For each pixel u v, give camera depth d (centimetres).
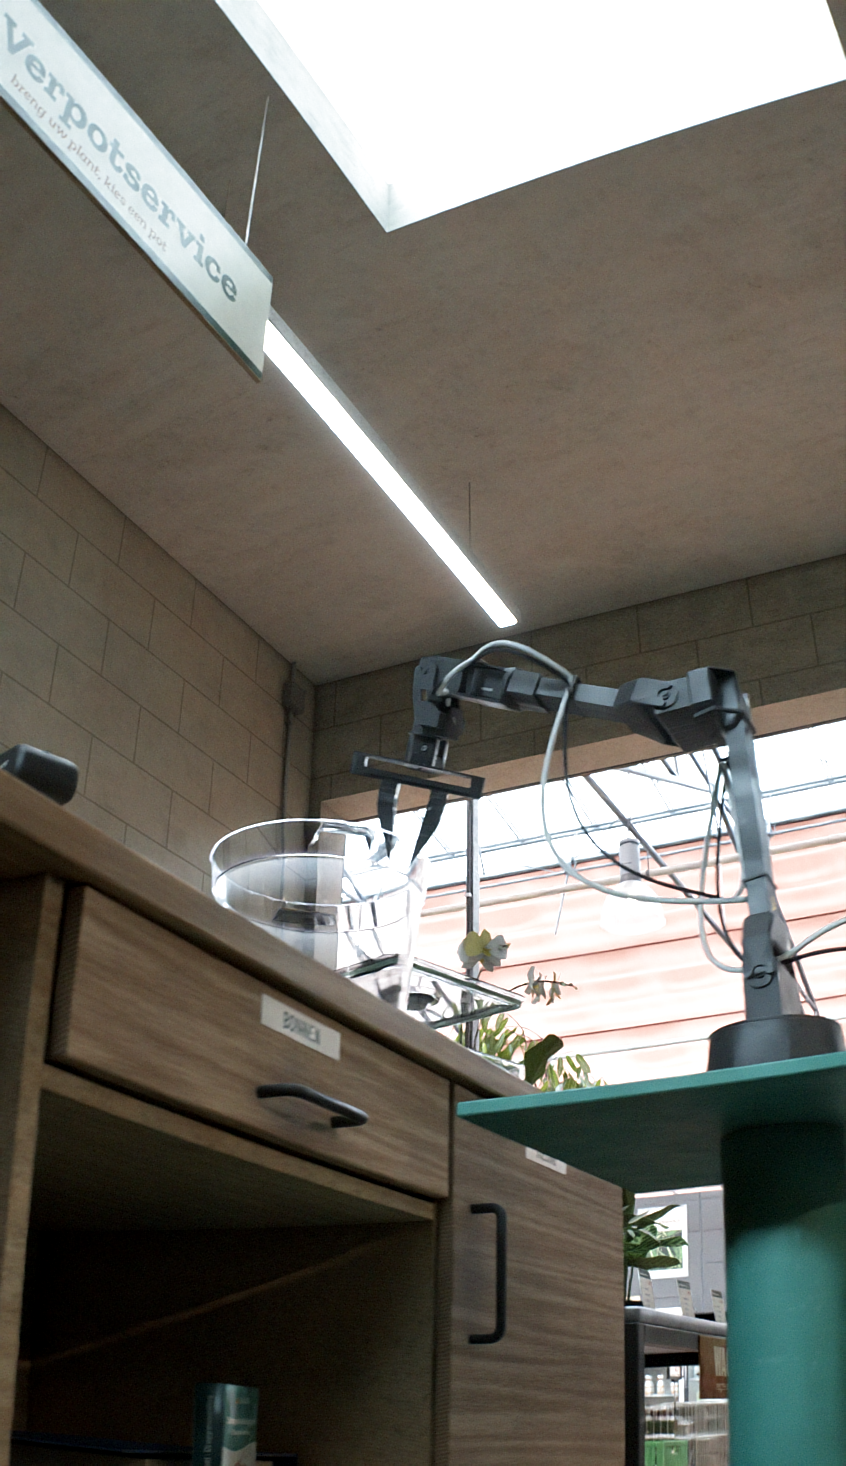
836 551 437.8
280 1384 136.5
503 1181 149.0
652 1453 570.6
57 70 212.3
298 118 294.8
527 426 390.9
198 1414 110.1
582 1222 168.0
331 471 412.0
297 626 489.6
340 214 321.4
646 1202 1646.3
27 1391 150.6
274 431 395.8
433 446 400.4
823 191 305.9
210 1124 109.7
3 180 309.9
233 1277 144.9
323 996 120.4
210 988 107.4
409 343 362.0
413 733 153.8
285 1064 114.8
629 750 460.1
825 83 277.8
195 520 435.0
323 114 305.9
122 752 407.8
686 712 134.0
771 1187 108.1
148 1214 140.9
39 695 377.8
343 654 505.7
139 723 418.5
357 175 317.0
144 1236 152.6
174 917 103.2
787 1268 104.6
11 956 93.8
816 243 321.2
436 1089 139.2
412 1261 135.9
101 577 414.8
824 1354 101.1
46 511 395.6
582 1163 125.4
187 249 241.8
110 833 394.8
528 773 477.1
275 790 483.9
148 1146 106.5
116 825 398.2
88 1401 146.4
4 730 361.6
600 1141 116.2
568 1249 162.2
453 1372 129.5
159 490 421.3
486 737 477.9
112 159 223.6
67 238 327.9
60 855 93.1
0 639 366.9
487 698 149.5
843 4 257.6
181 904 104.2
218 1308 144.0
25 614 378.6
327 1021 122.5
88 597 406.9
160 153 239.2
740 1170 110.8
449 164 327.1
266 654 497.0
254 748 476.8
